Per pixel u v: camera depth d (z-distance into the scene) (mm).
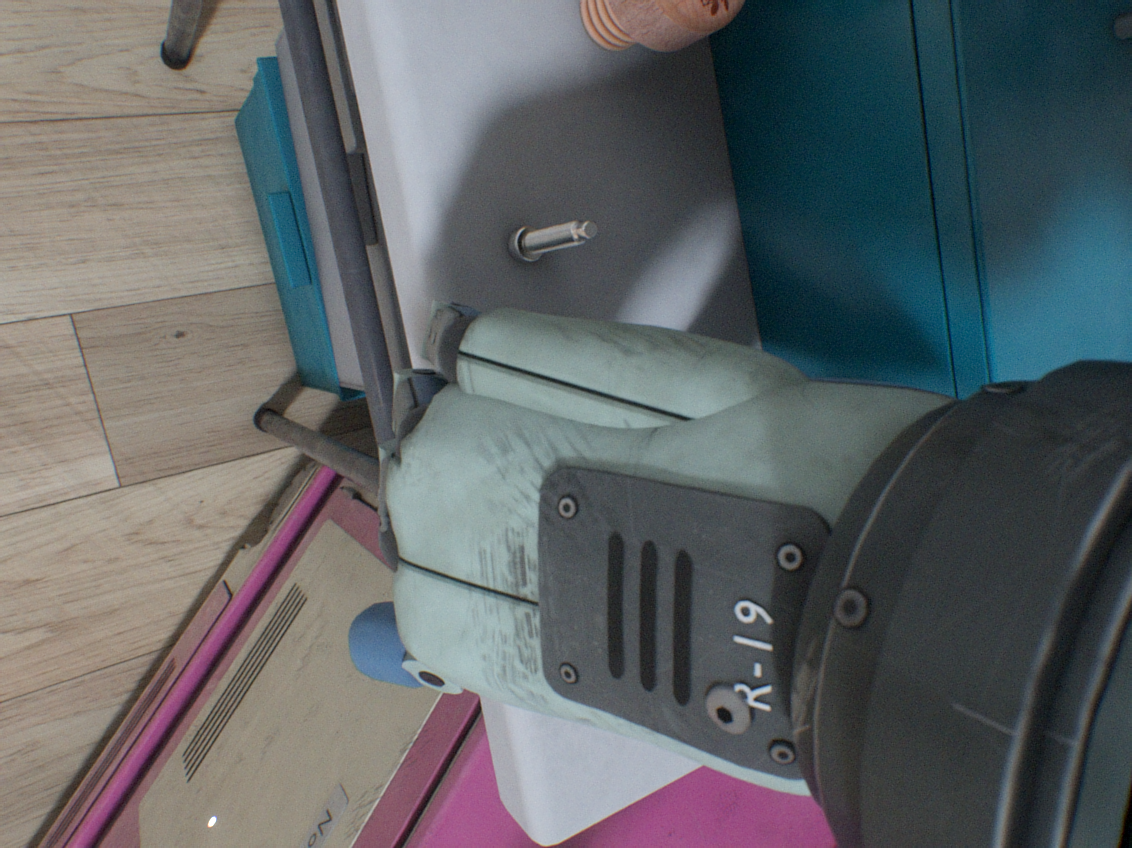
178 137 843
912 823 68
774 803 465
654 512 102
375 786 417
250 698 614
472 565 122
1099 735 60
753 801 457
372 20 208
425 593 131
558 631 114
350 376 687
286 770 503
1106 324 224
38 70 783
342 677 516
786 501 94
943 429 81
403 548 133
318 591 632
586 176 236
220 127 860
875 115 210
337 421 947
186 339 864
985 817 63
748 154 252
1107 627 61
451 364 129
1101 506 64
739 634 95
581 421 115
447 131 215
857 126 216
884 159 212
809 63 223
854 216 225
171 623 883
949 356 213
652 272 250
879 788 70
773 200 249
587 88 234
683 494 100
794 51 226
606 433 112
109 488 843
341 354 699
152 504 863
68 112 797
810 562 90
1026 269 205
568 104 231
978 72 190
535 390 118
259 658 647
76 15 793
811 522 91
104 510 843
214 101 855
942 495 75
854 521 83
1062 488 66
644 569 102
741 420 103
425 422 129
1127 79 217
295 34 423
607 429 113
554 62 228
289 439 731
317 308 722
